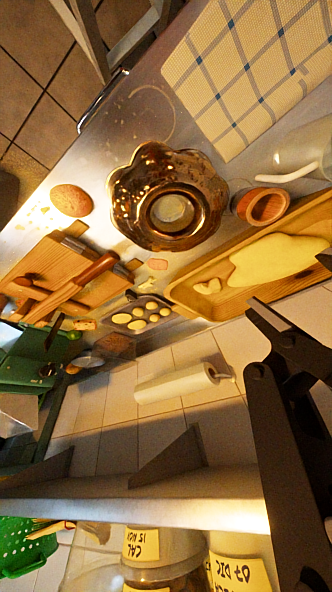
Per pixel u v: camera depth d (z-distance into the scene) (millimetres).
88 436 703
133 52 692
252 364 70
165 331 799
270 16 224
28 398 522
